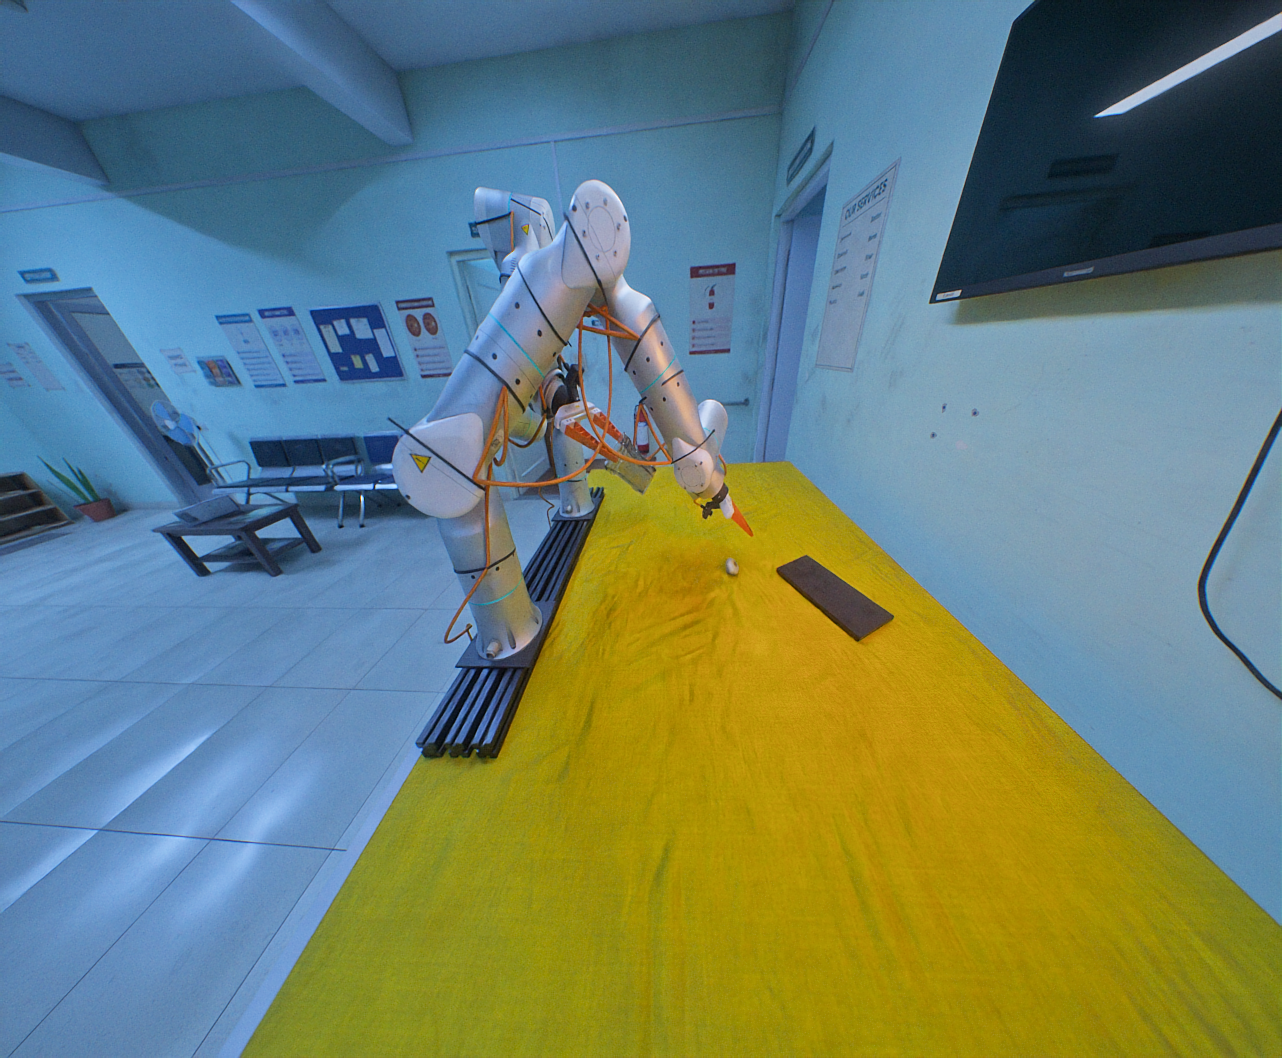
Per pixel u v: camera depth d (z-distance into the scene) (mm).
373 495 3897
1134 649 528
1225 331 439
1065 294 618
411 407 3362
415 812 473
